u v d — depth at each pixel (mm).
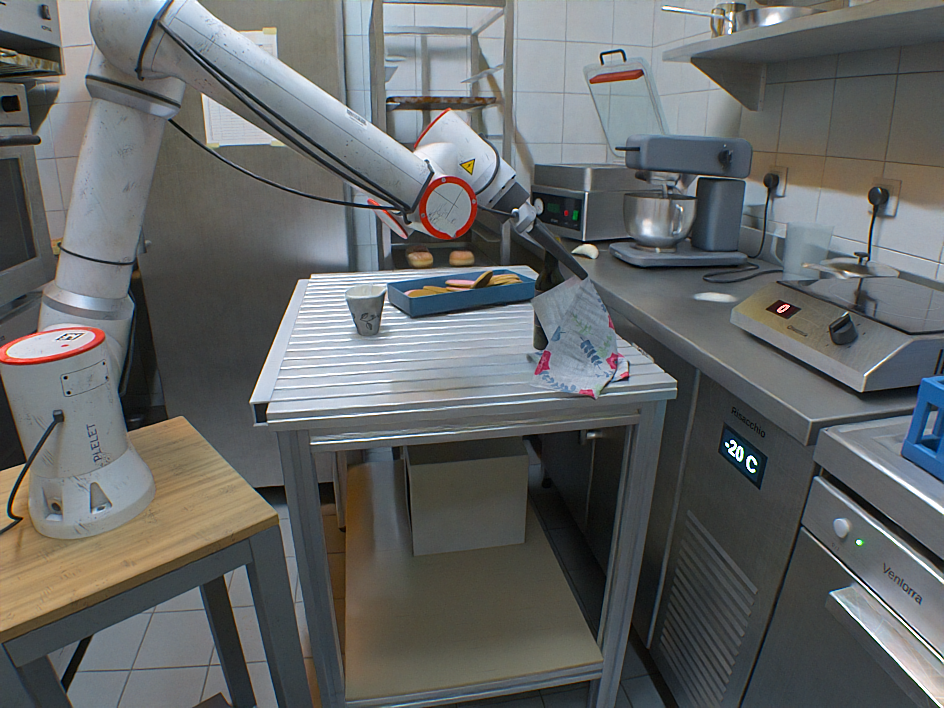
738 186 1537
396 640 1155
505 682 1075
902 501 562
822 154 1414
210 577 620
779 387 801
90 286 677
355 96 2123
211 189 1557
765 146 1636
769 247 1637
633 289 1329
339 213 1642
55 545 587
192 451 790
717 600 965
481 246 2408
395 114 2170
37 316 1246
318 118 615
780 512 801
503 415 865
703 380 995
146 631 1425
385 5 2028
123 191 665
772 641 775
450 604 1253
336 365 961
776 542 810
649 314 1141
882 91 1199
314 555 894
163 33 525
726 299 1250
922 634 524
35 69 1107
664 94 2187
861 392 780
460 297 1226
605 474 1452
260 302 1690
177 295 1639
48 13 1086
